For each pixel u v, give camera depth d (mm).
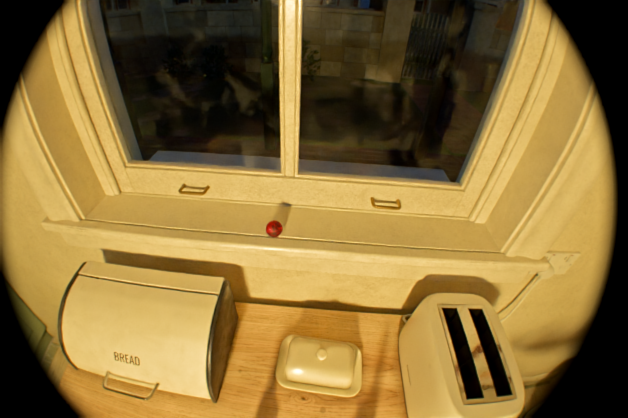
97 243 627
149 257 664
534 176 475
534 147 477
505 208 557
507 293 661
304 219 623
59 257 714
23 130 439
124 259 681
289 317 684
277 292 715
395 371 586
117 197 658
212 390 492
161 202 650
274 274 666
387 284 660
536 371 1053
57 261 730
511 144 501
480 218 624
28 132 437
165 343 491
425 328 493
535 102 445
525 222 502
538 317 737
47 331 1200
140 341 492
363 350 624
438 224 626
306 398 539
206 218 613
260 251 561
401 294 683
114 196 661
